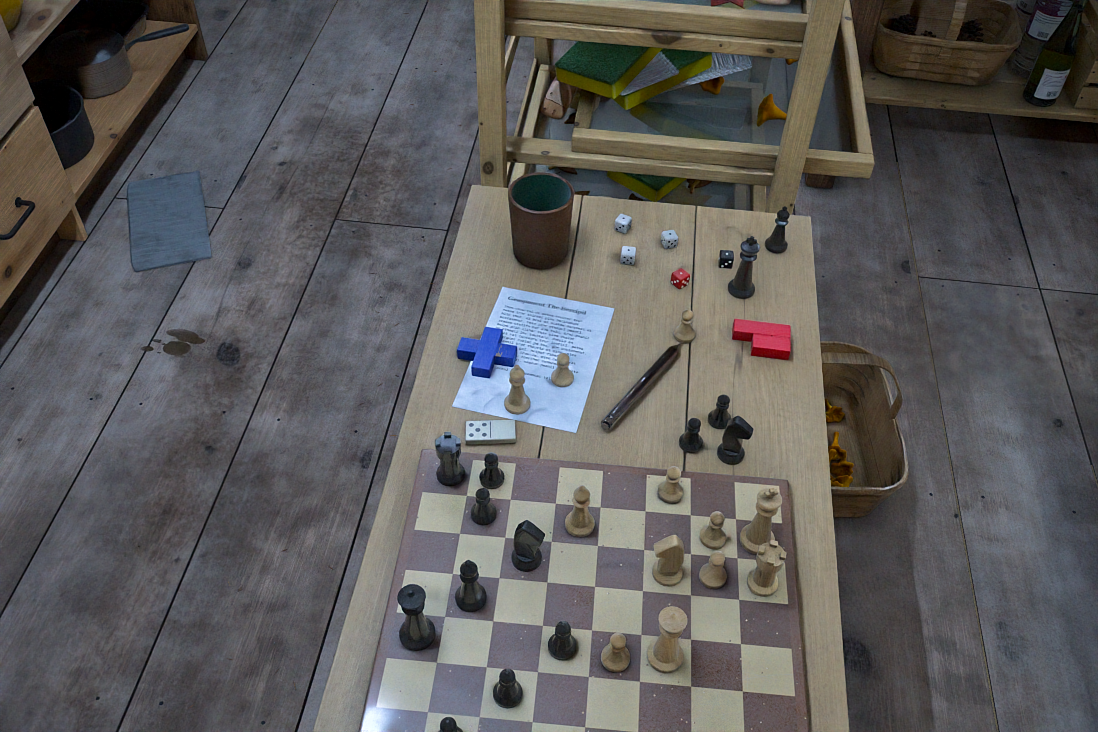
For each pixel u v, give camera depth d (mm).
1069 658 1749
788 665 801
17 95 2075
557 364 1001
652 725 765
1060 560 1882
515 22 1167
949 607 1811
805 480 943
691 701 779
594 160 1293
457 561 858
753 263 1148
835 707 795
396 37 3092
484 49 1163
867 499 1855
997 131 2823
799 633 820
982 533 1919
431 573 850
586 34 1166
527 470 924
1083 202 2614
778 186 1251
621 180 1514
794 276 1134
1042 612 1808
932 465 2026
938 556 1883
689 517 893
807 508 922
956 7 2397
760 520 847
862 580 1845
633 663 799
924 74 2543
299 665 1708
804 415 997
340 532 1888
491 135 1249
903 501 1965
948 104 2500
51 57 2572
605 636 814
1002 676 1723
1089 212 2587
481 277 1122
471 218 1191
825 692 803
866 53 2338
